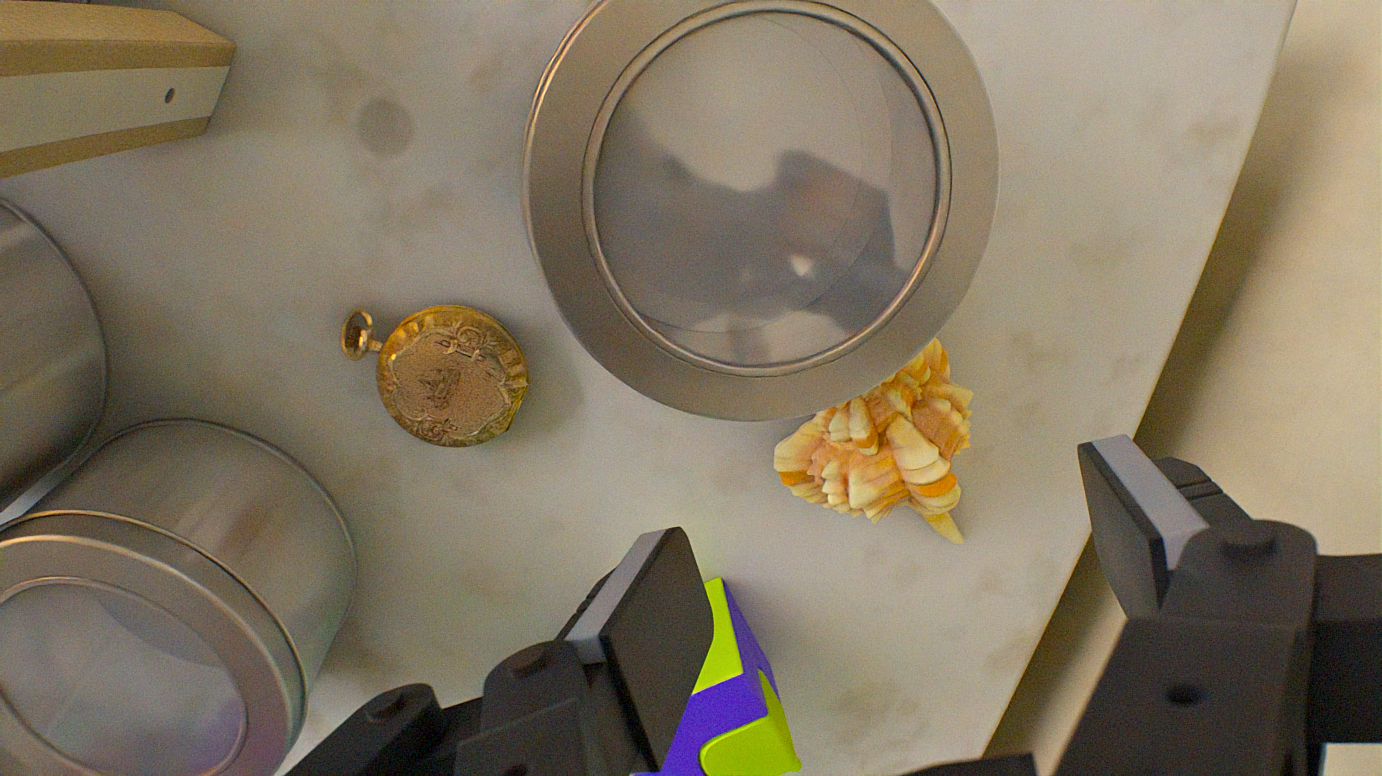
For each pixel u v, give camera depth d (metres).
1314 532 0.203
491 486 0.203
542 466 0.202
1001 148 0.182
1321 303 0.210
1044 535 0.230
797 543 0.221
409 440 0.195
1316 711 0.065
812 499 0.207
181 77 0.138
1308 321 0.214
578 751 0.065
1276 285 0.227
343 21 0.155
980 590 0.236
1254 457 0.228
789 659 0.239
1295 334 0.218
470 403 0.181
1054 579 0.238
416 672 0.225
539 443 0.200
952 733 0.261
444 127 0.167
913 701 0.252
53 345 0.157
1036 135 0.181
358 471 0.197
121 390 0.181
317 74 0.159
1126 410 0.215
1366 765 0.173
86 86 0.109
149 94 0.129
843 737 0.255
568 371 0.193
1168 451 0.264
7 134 0.096
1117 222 0.192
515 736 0.070
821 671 0.242
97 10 0.120
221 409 0.186
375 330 0.183
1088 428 0.216
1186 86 0.180
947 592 0.235
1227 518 0.085
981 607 0.239
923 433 0.174
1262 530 0.069
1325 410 0.205
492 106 0.166
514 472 0.202
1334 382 0.203
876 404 0.174
